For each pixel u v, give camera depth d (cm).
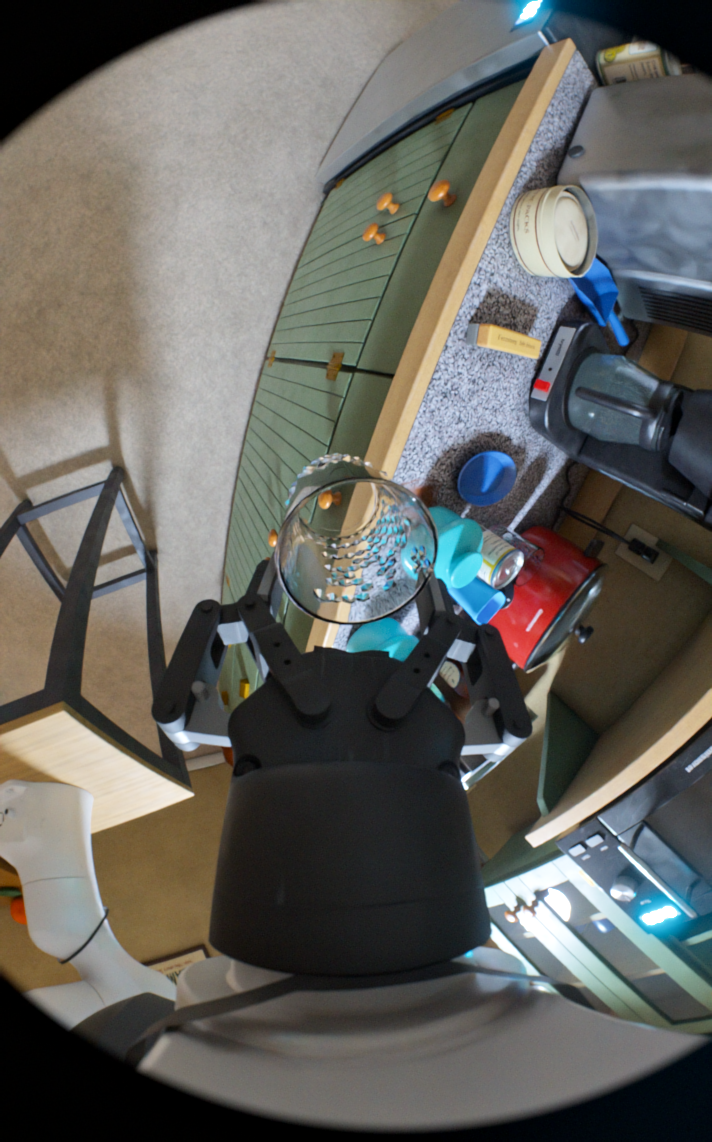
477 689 13.4
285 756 8.4
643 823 30.8
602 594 71.3
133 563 99.9
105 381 65.5
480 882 5.6
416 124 32.1
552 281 32.5
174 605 119.9
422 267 34.2
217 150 41.7
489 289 28.9
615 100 11.6
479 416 39.7
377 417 41.7
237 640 13.2
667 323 36.8
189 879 112.9
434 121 30.4
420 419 34.7
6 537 50.6
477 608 49.6
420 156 32.7
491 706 11.2
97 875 87.1
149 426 81.2
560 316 37.1
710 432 25.9
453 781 7.4
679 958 20.7
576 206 21.2
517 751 87.6
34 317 42.3
